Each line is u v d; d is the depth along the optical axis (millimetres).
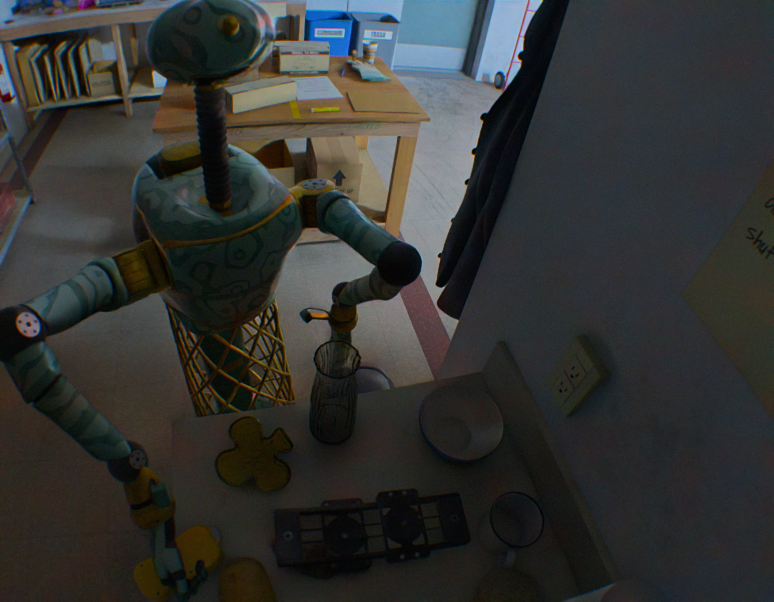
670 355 467
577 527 622
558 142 619
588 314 604
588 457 621
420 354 2057
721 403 400
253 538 627
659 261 472
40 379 438
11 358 426
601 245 565
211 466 696
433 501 696
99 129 3141
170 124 1675
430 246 2596
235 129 1784
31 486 1362
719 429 402
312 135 1909
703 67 371
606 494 582
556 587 618
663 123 436
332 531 645
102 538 1304
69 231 2313
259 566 561
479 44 4541
